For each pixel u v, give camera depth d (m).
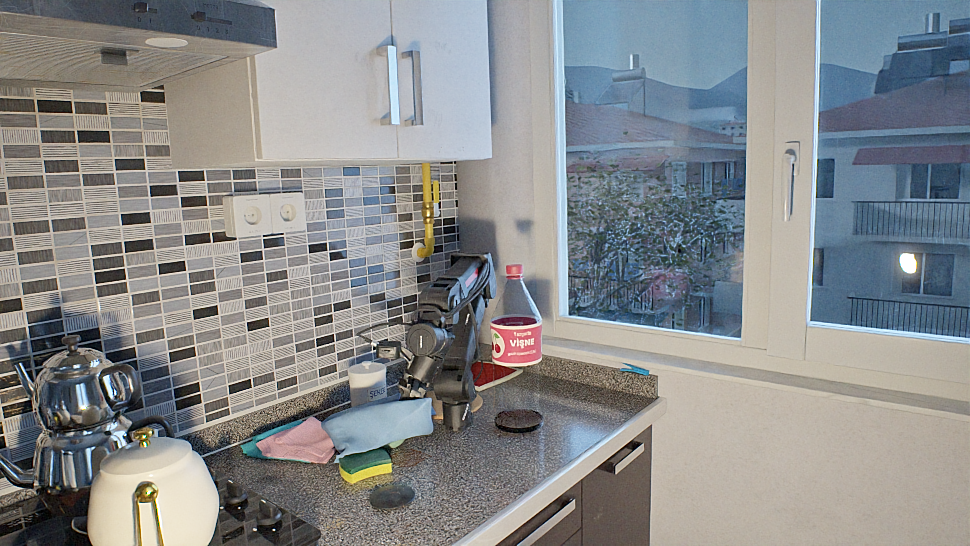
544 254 1.665
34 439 1.002
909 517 1.158
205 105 1.039
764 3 1.225
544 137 1.611
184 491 0.738
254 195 1.250
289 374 1.394
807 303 1.241
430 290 1.214
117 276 1.093
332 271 1.468
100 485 0.716
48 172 0.994
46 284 1.004
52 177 1.000
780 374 1.298
